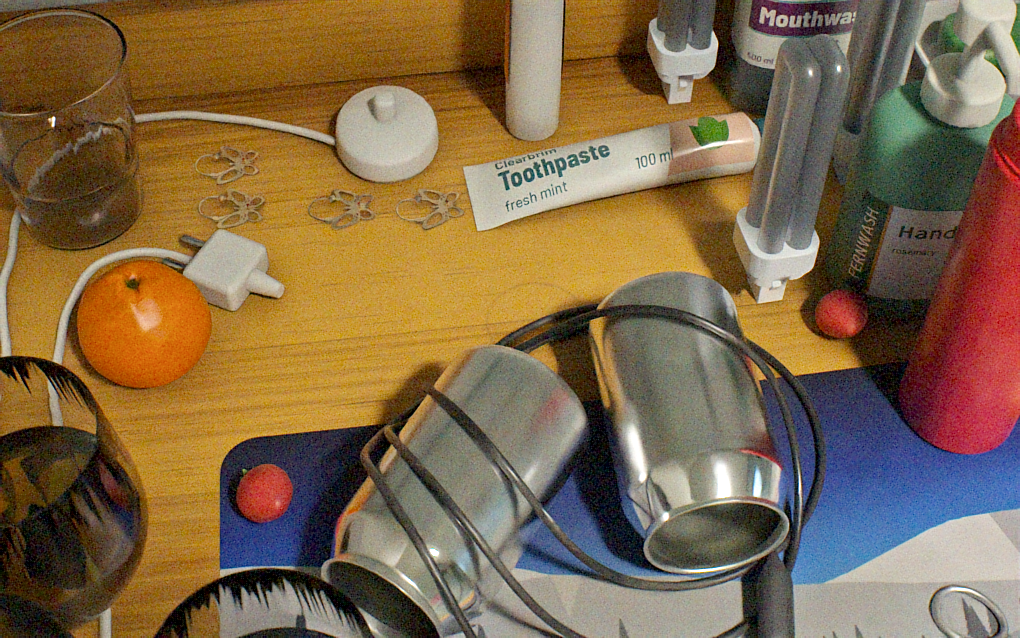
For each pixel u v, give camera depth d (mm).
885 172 557
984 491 540
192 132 721
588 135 712
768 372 528
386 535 465
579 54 755
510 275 640
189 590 520
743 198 674
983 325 502
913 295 597
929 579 511
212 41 719
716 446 486
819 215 663
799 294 626
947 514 533
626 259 645
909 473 548
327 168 698
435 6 721
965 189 552
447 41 738
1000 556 517
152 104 739
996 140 474
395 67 746
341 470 559
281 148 710
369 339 613
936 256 579
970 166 544
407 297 631
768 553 504
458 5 722
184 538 537
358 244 657
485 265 645
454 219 668
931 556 519
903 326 609
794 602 507
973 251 492
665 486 486
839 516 535
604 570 496
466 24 731
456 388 514
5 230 670
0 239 665
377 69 746
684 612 506
